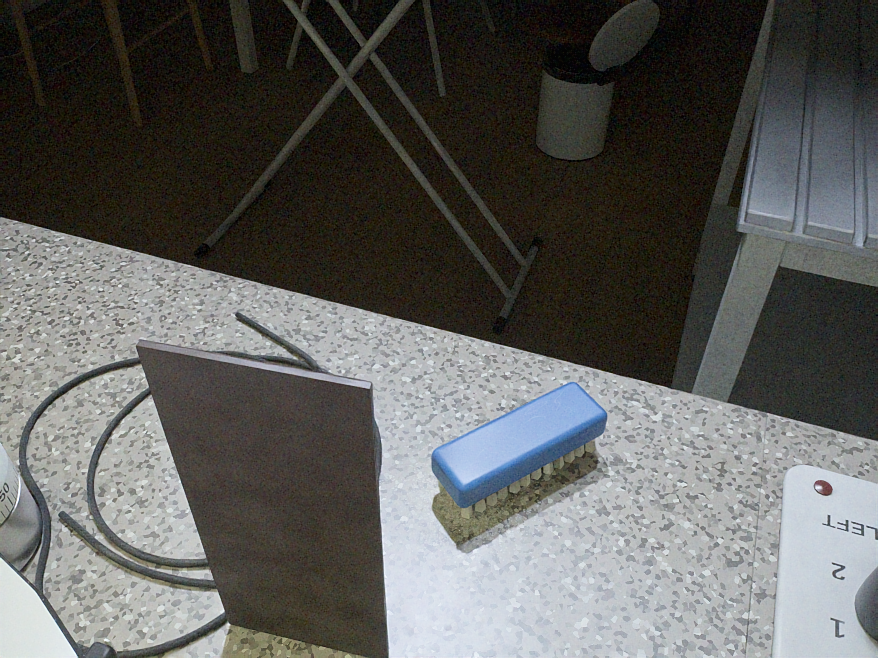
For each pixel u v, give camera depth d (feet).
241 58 8.881
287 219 6.963
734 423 1.455
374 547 0.937
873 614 1.124
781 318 4.962
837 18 3.021
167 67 9.066
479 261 5.996
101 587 1.216
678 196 7.243
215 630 1.167
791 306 5.044
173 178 7.422
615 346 5.842
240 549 1.014
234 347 1.591
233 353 1.547
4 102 8.459
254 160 7.653
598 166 7.601
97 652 0.916
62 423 1.448
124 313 1.662
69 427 1.441
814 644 1.135
